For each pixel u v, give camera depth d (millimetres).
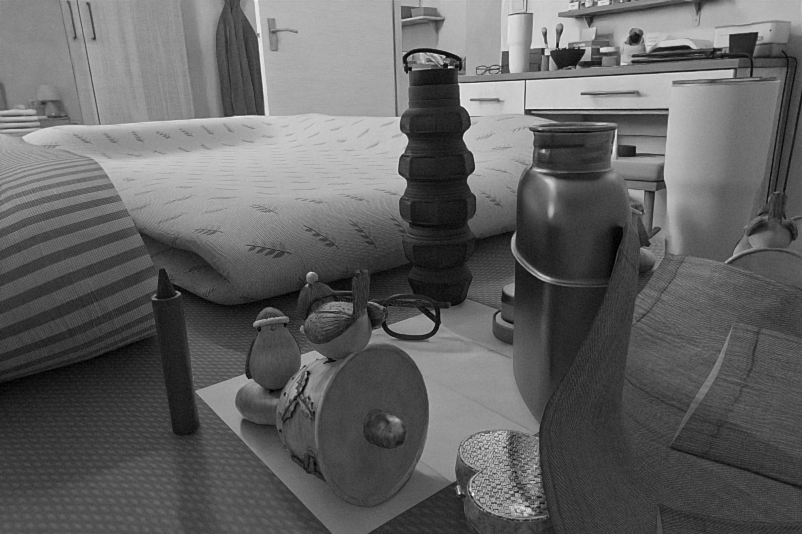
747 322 469
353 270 625
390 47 3430
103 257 439
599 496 285
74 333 427
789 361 436
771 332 456
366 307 305
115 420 412
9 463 368
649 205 1919
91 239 441
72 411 426
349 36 3234
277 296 653
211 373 476
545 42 2426
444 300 594
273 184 809
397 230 656
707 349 474
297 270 569
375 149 1150
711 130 581
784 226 469
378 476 320
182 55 3155
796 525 274
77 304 424
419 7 6543
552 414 285
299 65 3069
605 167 358
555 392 285
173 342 369
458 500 319
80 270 428
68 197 459
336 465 299
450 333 536
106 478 349
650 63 1877
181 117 3214
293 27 3006
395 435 306
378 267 648
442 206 558
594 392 311
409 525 302
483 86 2380
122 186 905
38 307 411
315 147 1263
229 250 557
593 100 2024
